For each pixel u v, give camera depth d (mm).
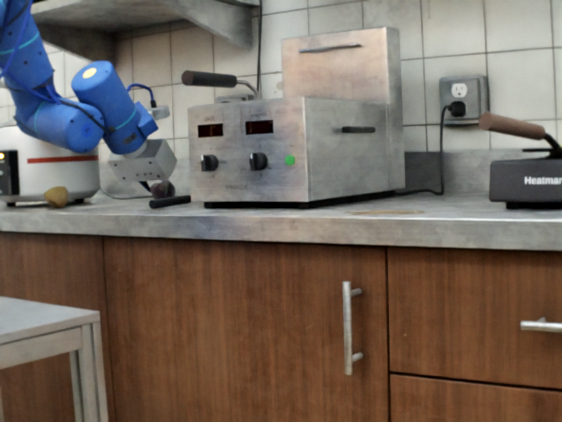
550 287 1046
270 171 1396
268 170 1398
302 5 1938
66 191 1715
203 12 1866
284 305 1293
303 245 1263
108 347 1536
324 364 1259
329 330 1249
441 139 1593
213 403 1397
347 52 1652
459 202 1402
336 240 1194
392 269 1179
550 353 1052
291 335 1290
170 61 2190
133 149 1710
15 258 1680
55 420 1655
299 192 1366
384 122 1591
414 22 1777
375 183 1561
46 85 1598
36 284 1646
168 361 1448
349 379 1236
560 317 1041
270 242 1299
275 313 1304
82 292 1565
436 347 1148
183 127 2182
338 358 1244
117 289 1507
